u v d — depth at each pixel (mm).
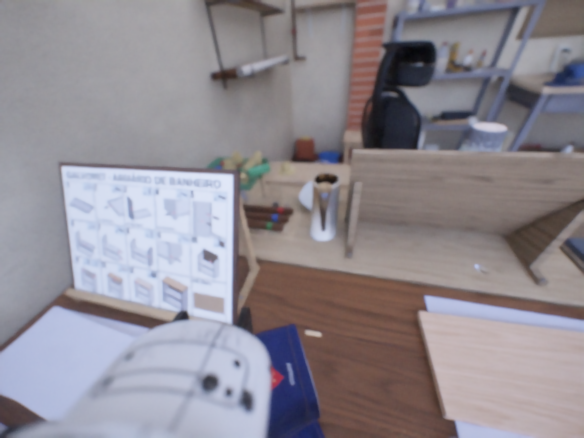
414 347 401
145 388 71
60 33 520
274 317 466
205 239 423
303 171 932
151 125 779
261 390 86
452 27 1846
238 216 403
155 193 436
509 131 2187
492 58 1895
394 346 405
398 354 395
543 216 472
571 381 333
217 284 431
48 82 508
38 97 494
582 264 506
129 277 488
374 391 356
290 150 2640
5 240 466
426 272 523
